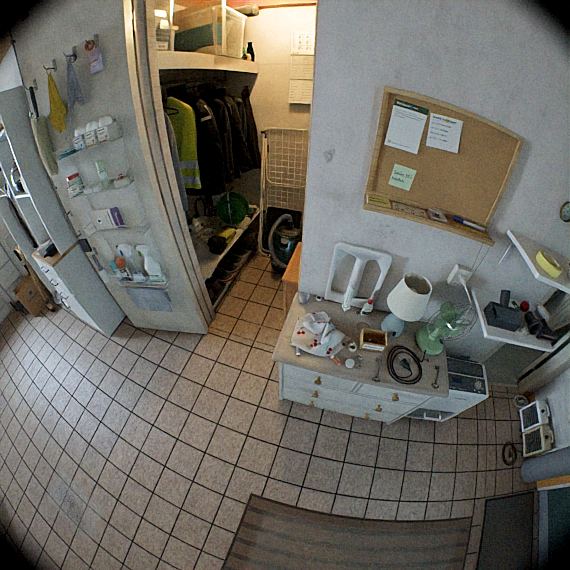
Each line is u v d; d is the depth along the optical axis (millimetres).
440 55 345
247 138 1748
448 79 388
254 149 1801
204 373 1523
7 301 1589
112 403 1274
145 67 567
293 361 912
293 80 1386
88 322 1617
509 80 295
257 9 842
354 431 1273
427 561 589
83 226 1001
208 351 1647
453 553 579
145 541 668
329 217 849
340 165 697
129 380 1419
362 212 793
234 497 975
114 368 1466
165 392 1396
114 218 956
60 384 1273
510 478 832
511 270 708
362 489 1011
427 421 1277
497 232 640
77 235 1033
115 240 1085
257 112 1651
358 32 376
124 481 918
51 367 1352
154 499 885
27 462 728
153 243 1103
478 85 358
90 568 400
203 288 1579
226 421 1302
